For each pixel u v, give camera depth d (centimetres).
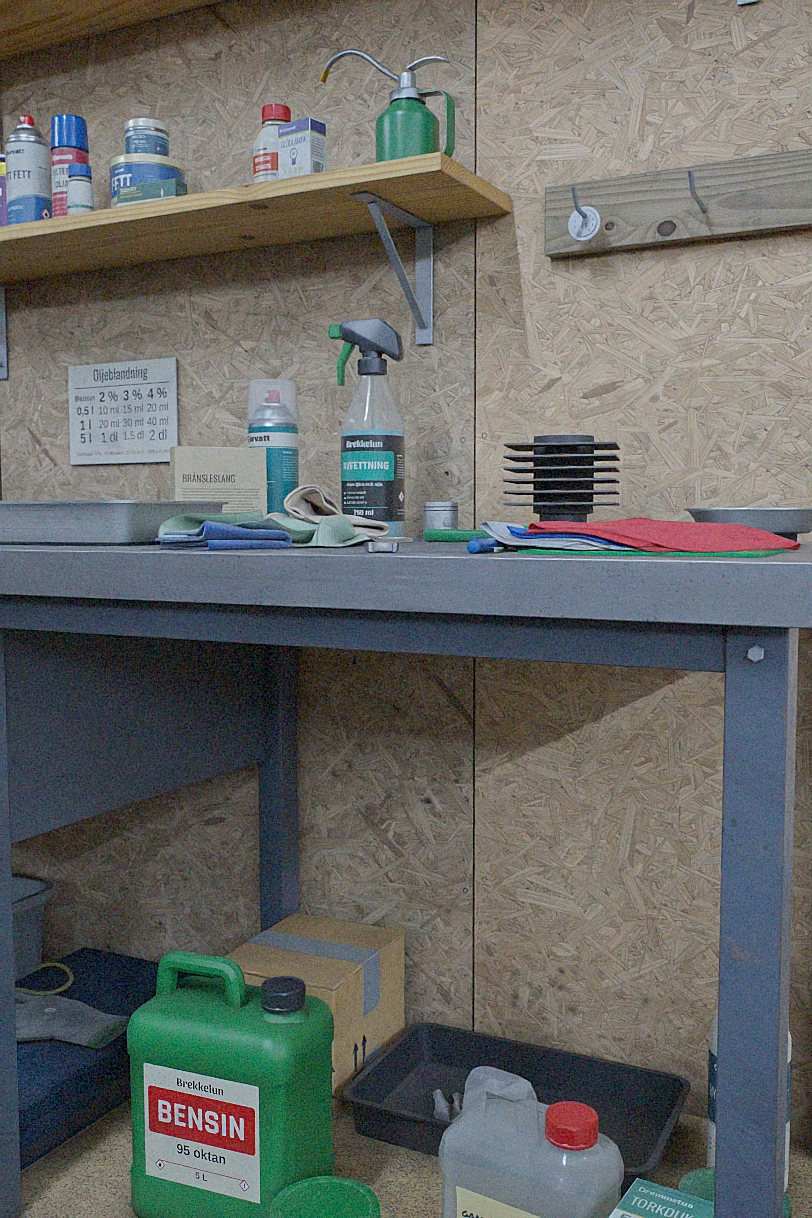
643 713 135.6
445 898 150.1
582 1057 137.5
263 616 91.3
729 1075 75.5
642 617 73.3
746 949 74.3
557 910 142.6
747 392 127.3
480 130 140.1
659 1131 129.4
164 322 165.3
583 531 85.4
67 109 171.1
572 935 141.9
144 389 167.1
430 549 97.4
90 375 171.8
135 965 158.7
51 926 185.0
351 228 145.8
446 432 145.2
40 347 177.2
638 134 131.0
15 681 114.9
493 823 146.0
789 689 72.6
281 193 130.9
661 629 76.0
